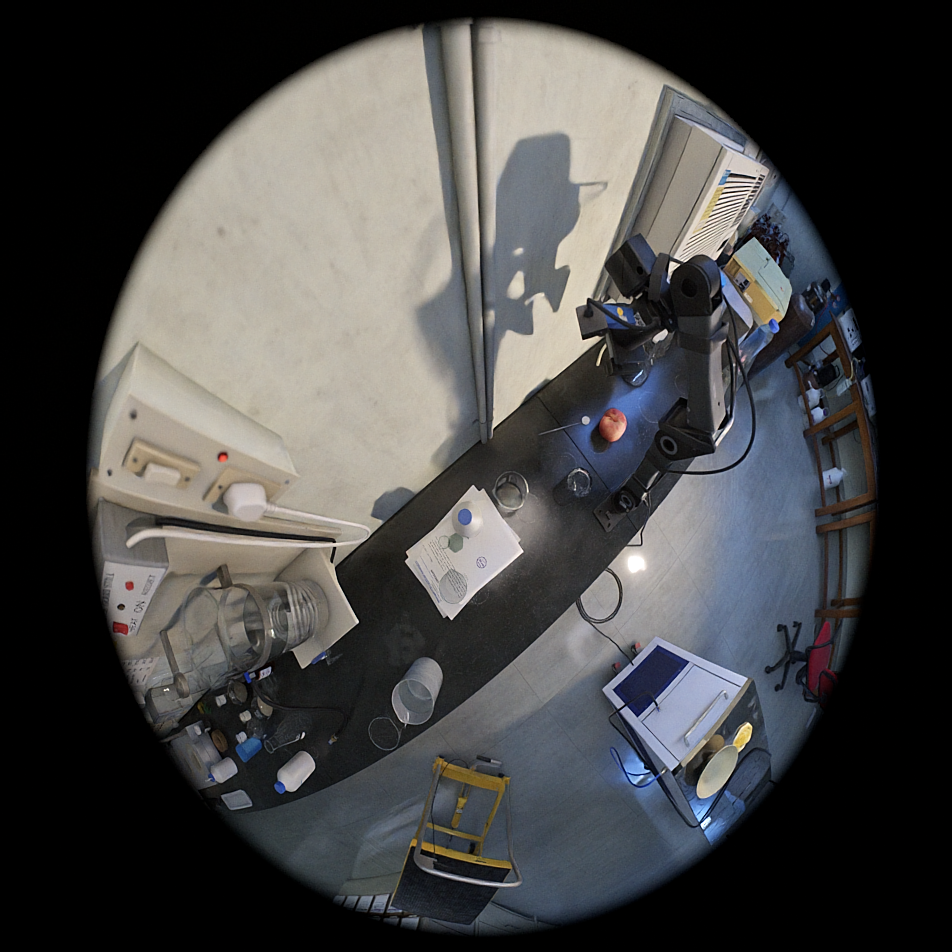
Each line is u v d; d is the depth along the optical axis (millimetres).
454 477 802
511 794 1181
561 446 817
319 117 87
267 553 400
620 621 1403
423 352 363
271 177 99
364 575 743
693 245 396
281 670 673
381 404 383
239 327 162
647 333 355
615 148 239
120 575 100
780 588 1365
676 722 718
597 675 1340
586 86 142
